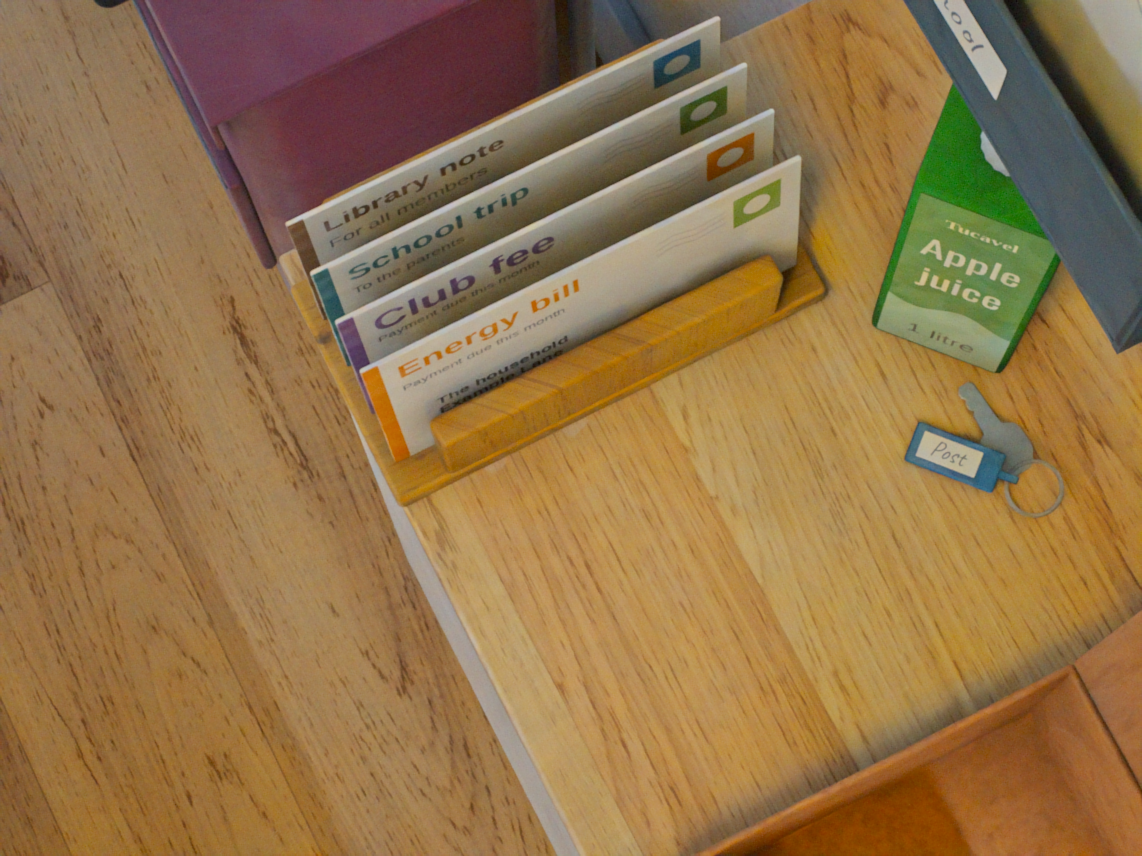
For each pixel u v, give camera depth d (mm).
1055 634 1109
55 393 2034
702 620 1115
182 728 1950
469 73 1495
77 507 2005
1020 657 1107
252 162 1509
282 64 1390
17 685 1962
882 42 1197
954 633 1110
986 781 1086
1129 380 1144
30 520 2002
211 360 2040
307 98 1415
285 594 1980
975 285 1049
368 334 1052
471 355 1059
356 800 1930
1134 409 1140
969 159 978
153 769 1940
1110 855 1069
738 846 1002
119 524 2000
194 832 1925
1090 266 787
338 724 1948
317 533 1995
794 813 985
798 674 1106
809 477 1133
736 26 1689
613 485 1134
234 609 1978
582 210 1047
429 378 1059
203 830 1925
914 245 1034
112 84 2116
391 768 1937
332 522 1997
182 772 1939
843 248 1166
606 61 2092
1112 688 973
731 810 1089
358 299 1078
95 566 1990
